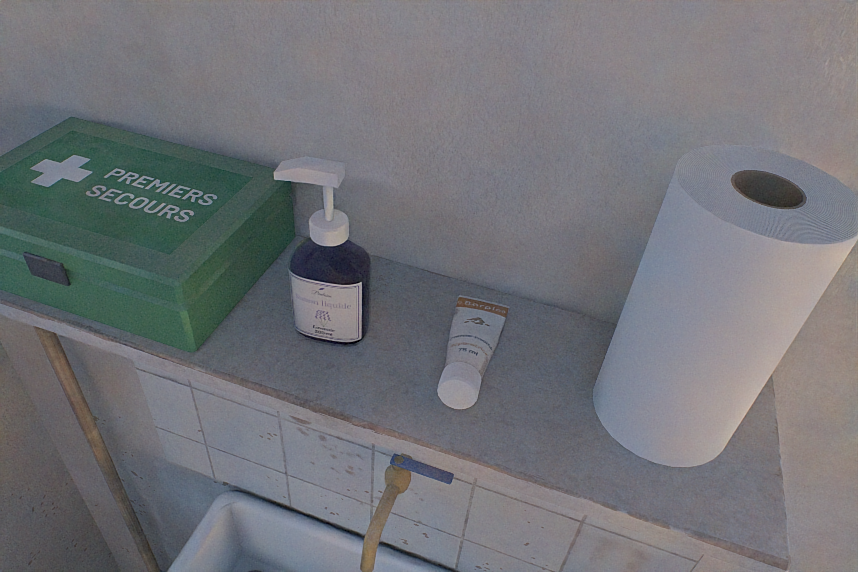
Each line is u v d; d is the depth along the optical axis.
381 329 0.603
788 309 0.398
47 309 0.592
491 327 0.589
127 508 1.239
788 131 0.476
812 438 0.644
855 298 0.538
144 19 0.606
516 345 0.599
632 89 0.495
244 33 0.579
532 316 0.631
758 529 0.473
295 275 0.535
